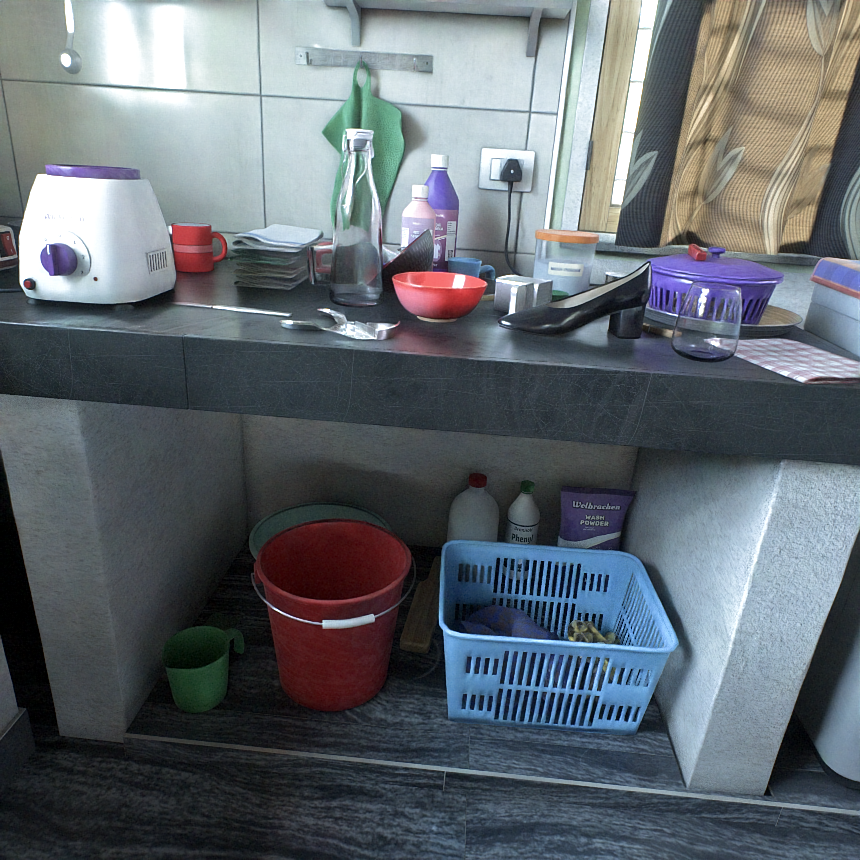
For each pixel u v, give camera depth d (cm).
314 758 119.8
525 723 128.3
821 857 113.0
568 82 141.6
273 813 114.4
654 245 138.5
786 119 130.3
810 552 100.1
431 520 184.9
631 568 145.2
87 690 121.7
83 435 102.0
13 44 145.9
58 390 95.5
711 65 133.0
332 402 93.1
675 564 136.3
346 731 125.5
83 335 92.0
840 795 118.9
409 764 119.5
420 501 182.9
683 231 146.4
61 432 101.4
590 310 102.4
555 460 175.3
